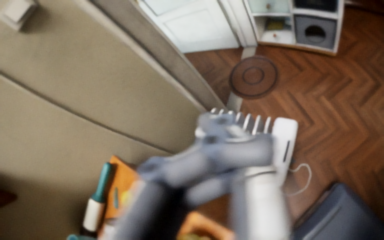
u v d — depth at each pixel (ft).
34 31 0.691
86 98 1.218
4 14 0.394
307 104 3.207
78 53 1.066
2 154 0.607
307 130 3.013
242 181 0.193
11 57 0.590
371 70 2.306
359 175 1.953
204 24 4.618
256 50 4.628
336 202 1.610
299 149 2.974
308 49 3.434
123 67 1.462
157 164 0.247
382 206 1.290
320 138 2.778
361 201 1.389
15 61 0.629
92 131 1.313
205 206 1.132
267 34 4.283
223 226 0.710
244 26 4.106
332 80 2.982
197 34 5.207
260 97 3.950
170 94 2.071
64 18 0.864
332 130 2.665
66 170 1.121
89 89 1.226
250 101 4.092
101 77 1.298
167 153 2.191
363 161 1.991
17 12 0.481
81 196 1.249
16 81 0.674
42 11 0.682
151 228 0.185
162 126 2.055
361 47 2.590
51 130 0.988
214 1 3.563
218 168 0.242
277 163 1.450
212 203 1.290
